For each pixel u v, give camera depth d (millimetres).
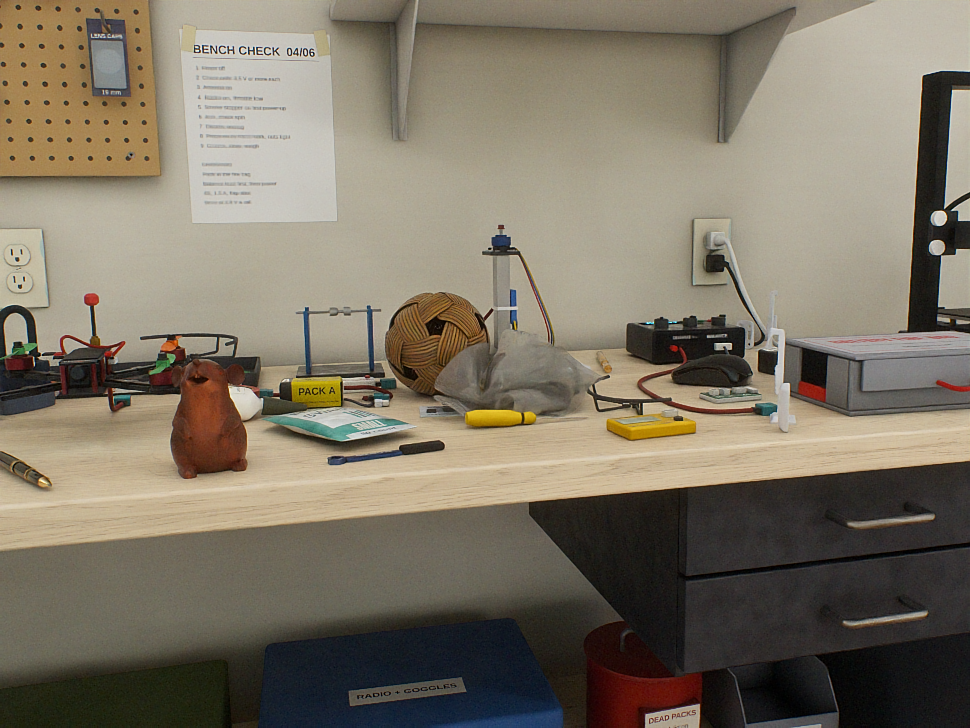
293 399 1019
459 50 1359
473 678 1234
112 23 1197
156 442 875
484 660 1285
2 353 1015
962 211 1621
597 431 893
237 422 757
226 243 1319
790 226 1541
